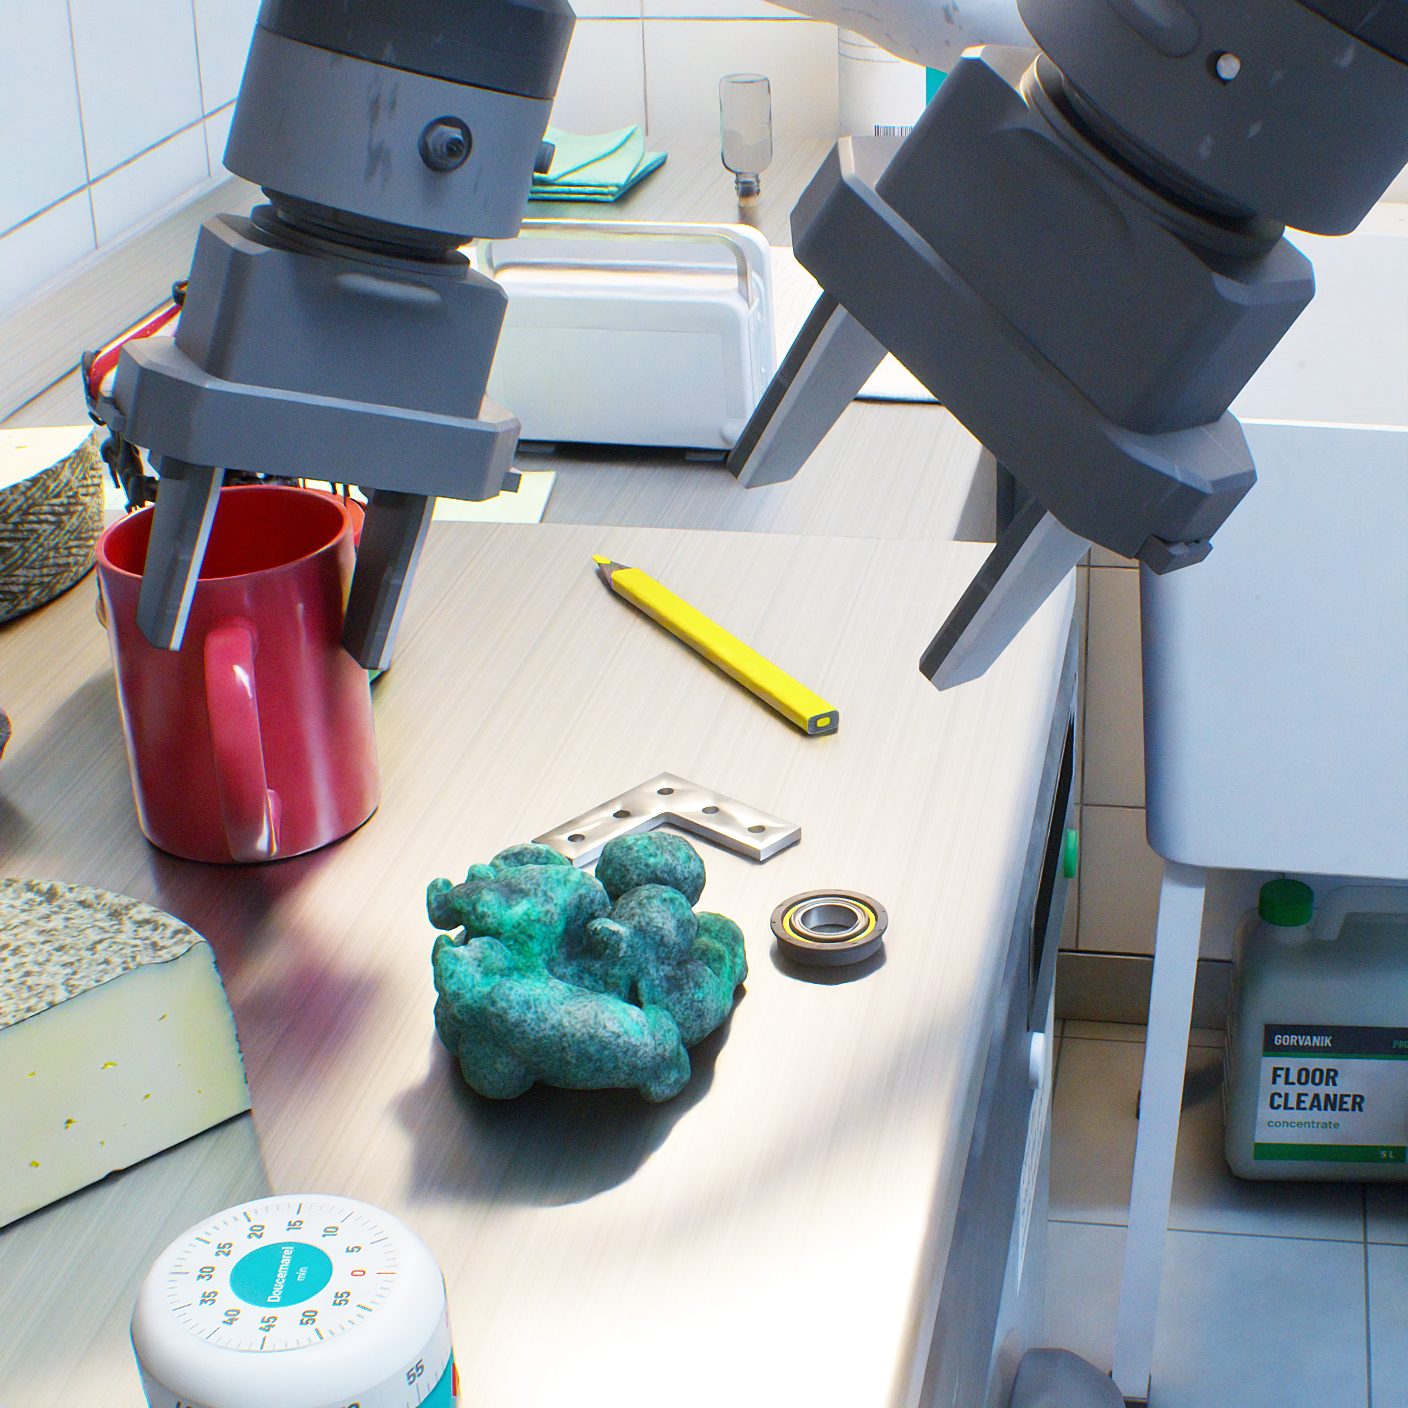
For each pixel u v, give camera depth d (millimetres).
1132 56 461
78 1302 566
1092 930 2425
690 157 2018
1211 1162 2260
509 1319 562
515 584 950
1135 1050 2428
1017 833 773
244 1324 490
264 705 732
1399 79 458
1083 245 497
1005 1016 736
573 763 814
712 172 1968
